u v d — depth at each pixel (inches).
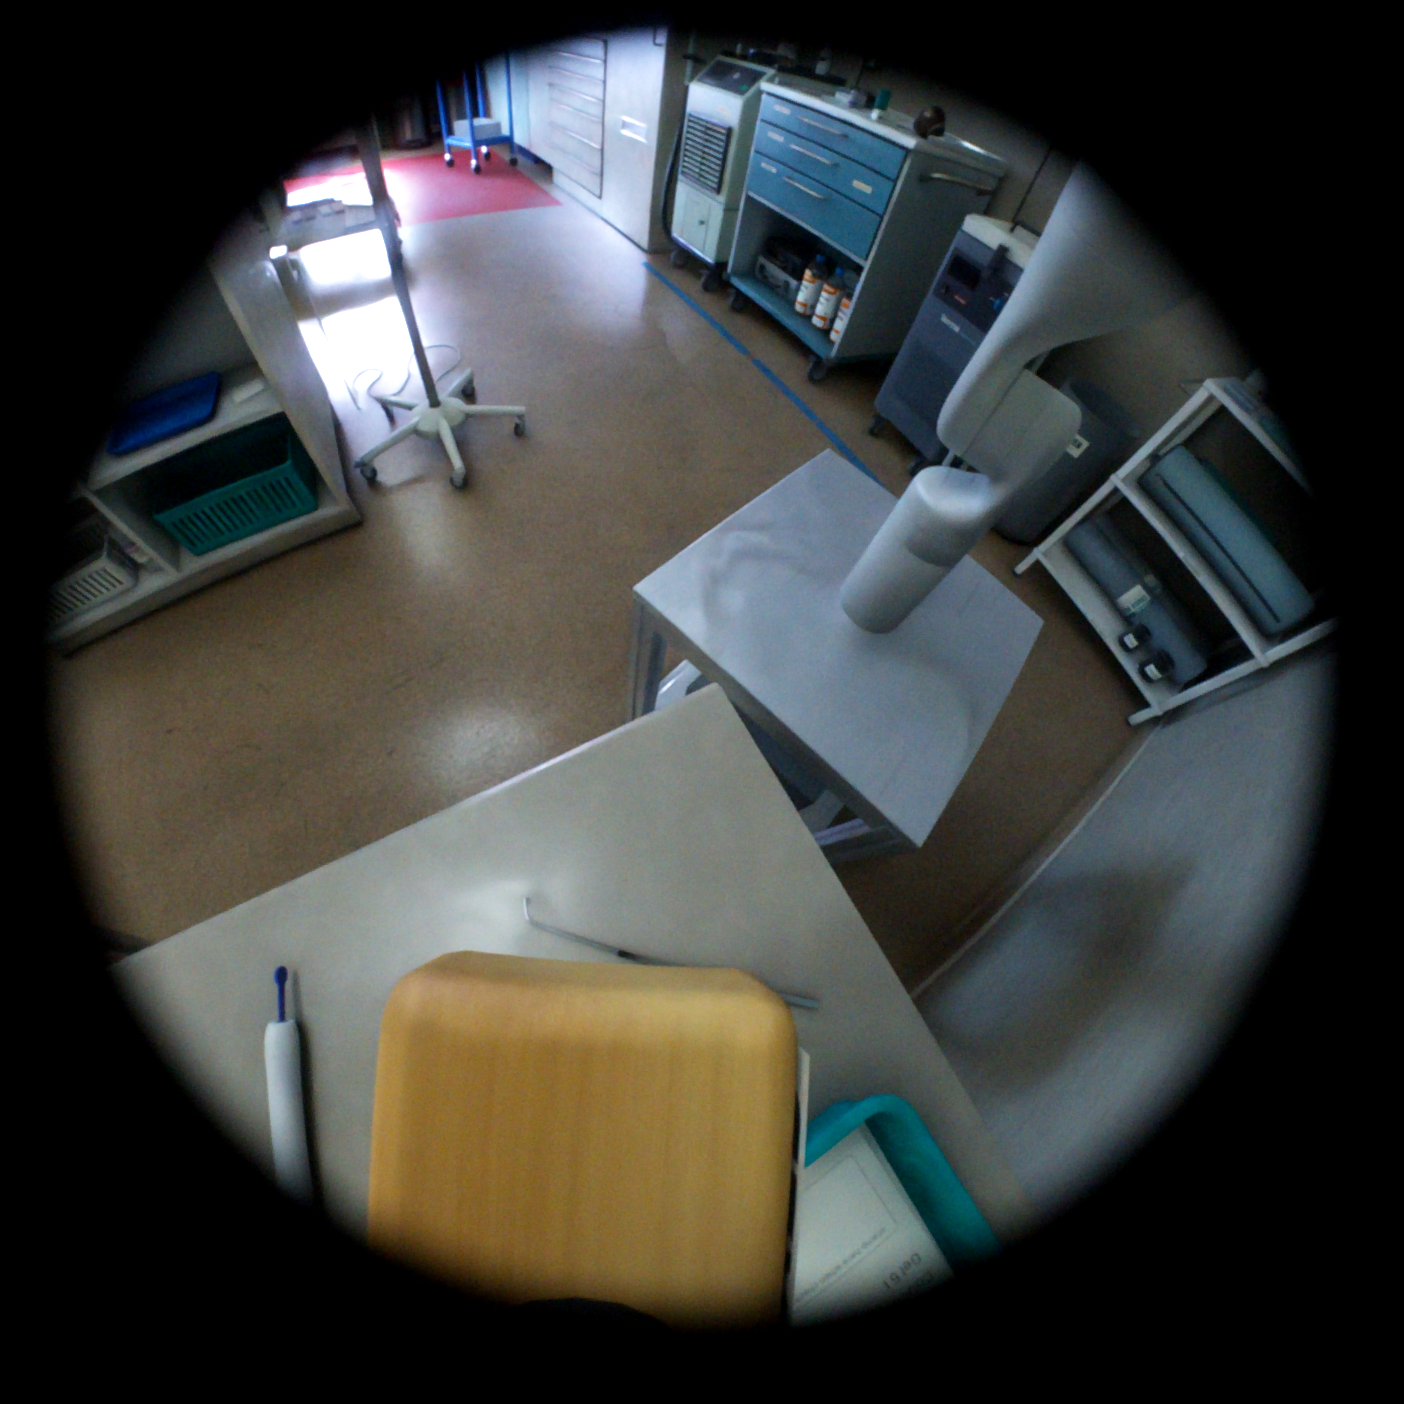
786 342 75.45
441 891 9.49
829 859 27.11
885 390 60.29
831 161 46.93
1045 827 43.88
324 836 34.12
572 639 44.97
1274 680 34.92
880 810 19.51
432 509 49.20
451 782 37.77
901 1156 7.82
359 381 57.33
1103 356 48.10
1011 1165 14.39
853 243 51.27
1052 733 48.94
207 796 33.32
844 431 65.92
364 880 9.28
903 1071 9.13
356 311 65.37
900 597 20.59
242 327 25.19
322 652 40.52
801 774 32.15
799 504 26.47
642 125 66.65
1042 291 8.41
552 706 41.91
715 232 69.55
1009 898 37.88
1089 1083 15.73
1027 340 9.73
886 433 67.66
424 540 47.34
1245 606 36.83
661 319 73.05
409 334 41.07
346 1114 7.24
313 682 39.20
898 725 21.35
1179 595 51.92
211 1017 7.40
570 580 47.74
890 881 39.58
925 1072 9.16
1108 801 41.77
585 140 81.53
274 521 39.71
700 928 10.00
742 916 10.23
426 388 46.92
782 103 46.89
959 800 43.80
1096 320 7.96
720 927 10.07
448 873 9.67
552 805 10.66
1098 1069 16.09
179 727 35.09
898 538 18.64
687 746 11.74
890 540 19.13
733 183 61.94
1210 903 19.88
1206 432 41.69
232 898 30.60
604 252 83.69
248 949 8.16
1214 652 46.92
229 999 7.64
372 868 9.41
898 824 19.34
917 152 39.14
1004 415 12.76
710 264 74.63
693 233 73.99
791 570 24.24
